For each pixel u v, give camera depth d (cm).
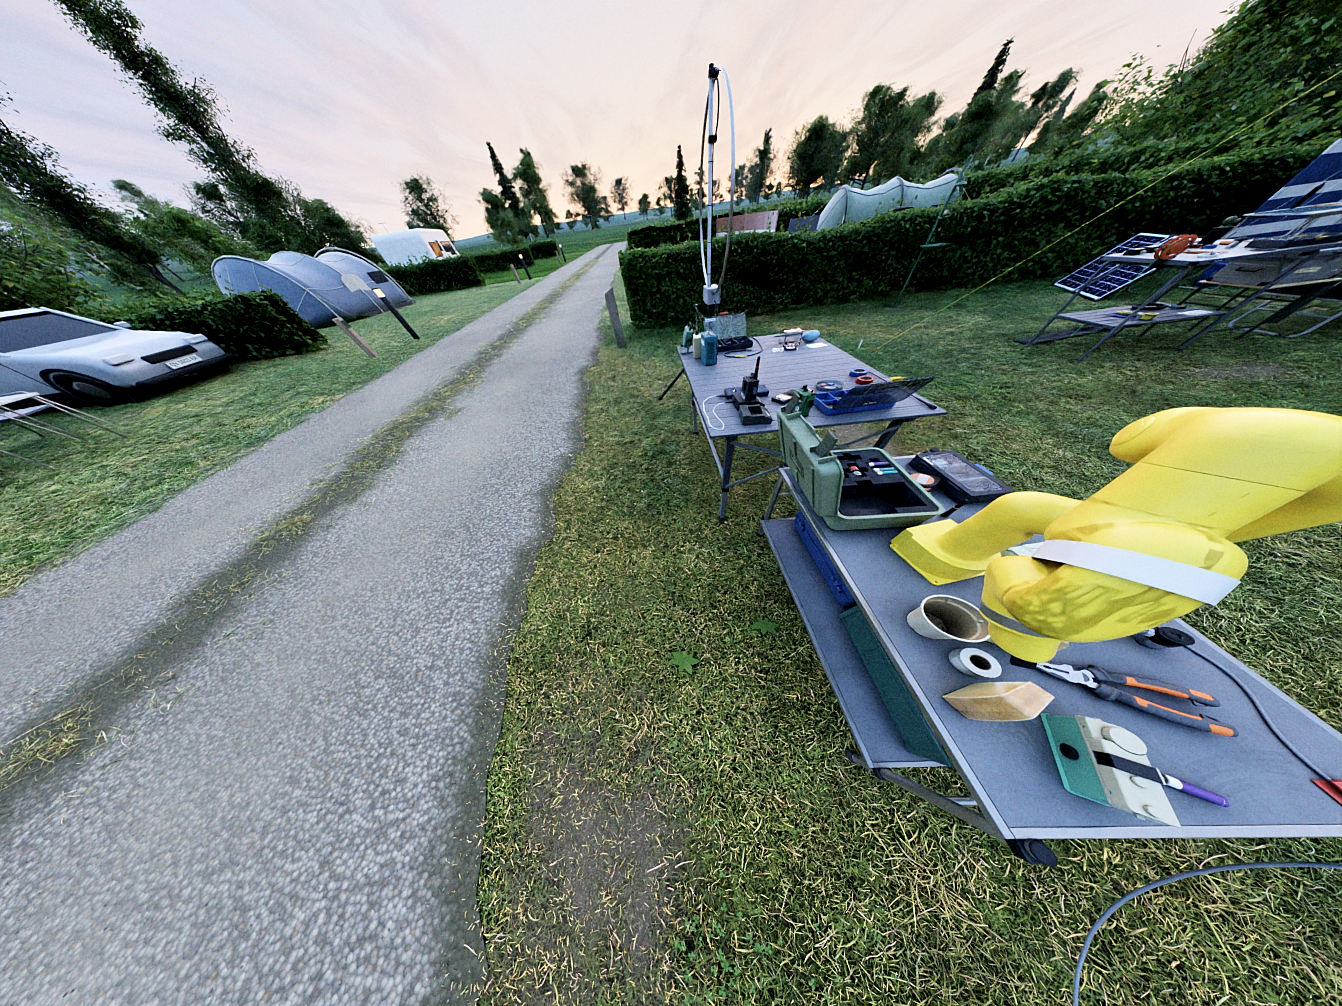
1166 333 242.8
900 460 90.6
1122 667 48.2
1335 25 617.7
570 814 80.0
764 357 136.9
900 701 68.7
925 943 60.8
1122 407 179.8
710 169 143.9
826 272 373.5
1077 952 58.3
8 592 171.0
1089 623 27.7
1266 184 312.1
